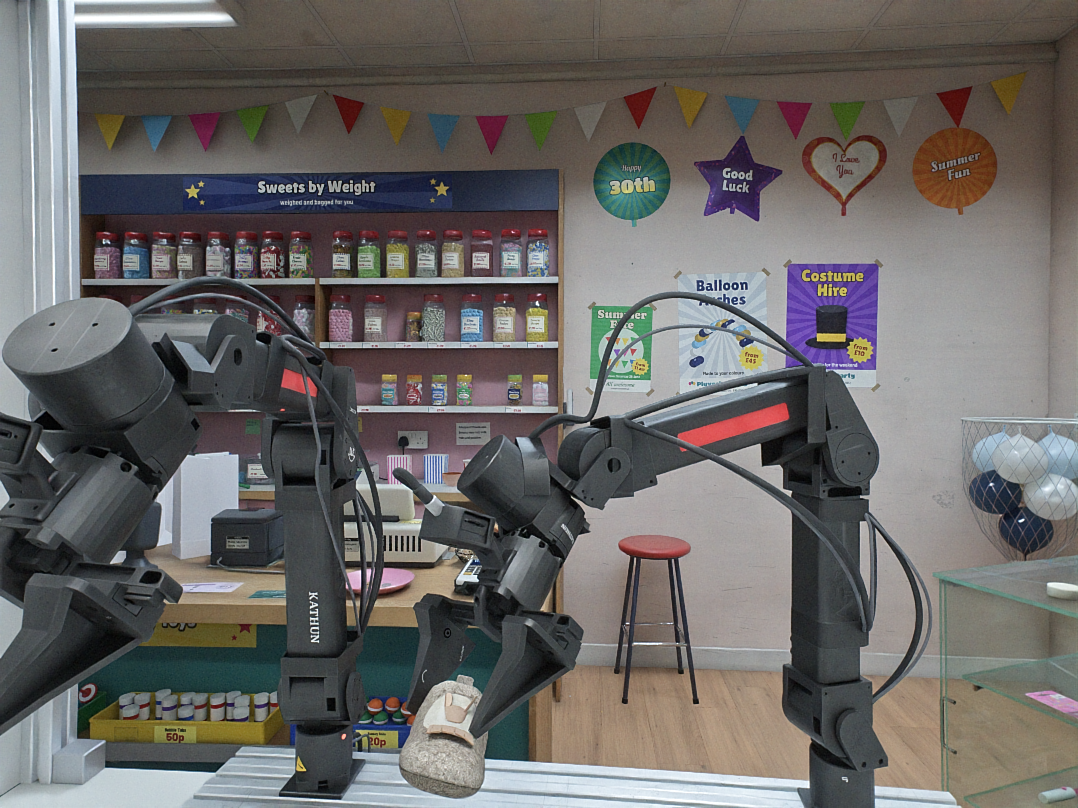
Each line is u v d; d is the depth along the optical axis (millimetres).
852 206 3224
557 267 3304
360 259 3234
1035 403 3178
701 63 3265
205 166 3423
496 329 3198
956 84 3192
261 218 3397
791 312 3243
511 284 3247
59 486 369
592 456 586
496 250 3323
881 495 3223
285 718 724
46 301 832
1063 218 3087
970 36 3102
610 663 3294
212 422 3419
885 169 3214
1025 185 3175
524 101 3320
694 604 3282
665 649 3277
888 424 3219
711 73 3236
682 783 766
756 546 3261
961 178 3173
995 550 3193
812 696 672
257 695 1448
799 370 629
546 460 581
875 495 3225
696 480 3278
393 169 3363
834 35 3074
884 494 3222
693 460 622
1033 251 3175
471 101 3336
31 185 833
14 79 828
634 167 3268
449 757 439
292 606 709
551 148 3313
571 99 3305
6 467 331
